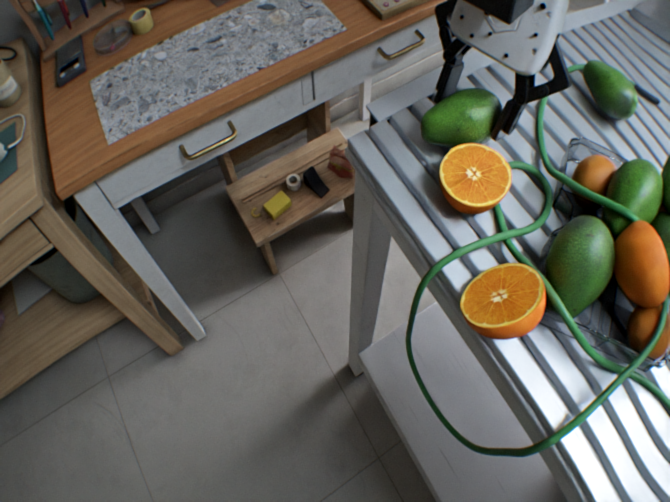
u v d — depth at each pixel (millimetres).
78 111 711
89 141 679
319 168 1265
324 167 1266
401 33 852
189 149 764
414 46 847
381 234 598
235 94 714
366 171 476
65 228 722
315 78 811
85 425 1195
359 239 627
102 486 1120
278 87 747
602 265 339
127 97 717
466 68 536
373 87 1664
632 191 359
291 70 738
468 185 417
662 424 341
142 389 1243
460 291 404
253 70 737
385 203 462
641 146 481
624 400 355
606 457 335
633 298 342
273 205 1181
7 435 1162
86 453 1159
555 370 370
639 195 355
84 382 1251
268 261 1339
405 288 1367
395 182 459
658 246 312
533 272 362
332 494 1120
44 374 1257
